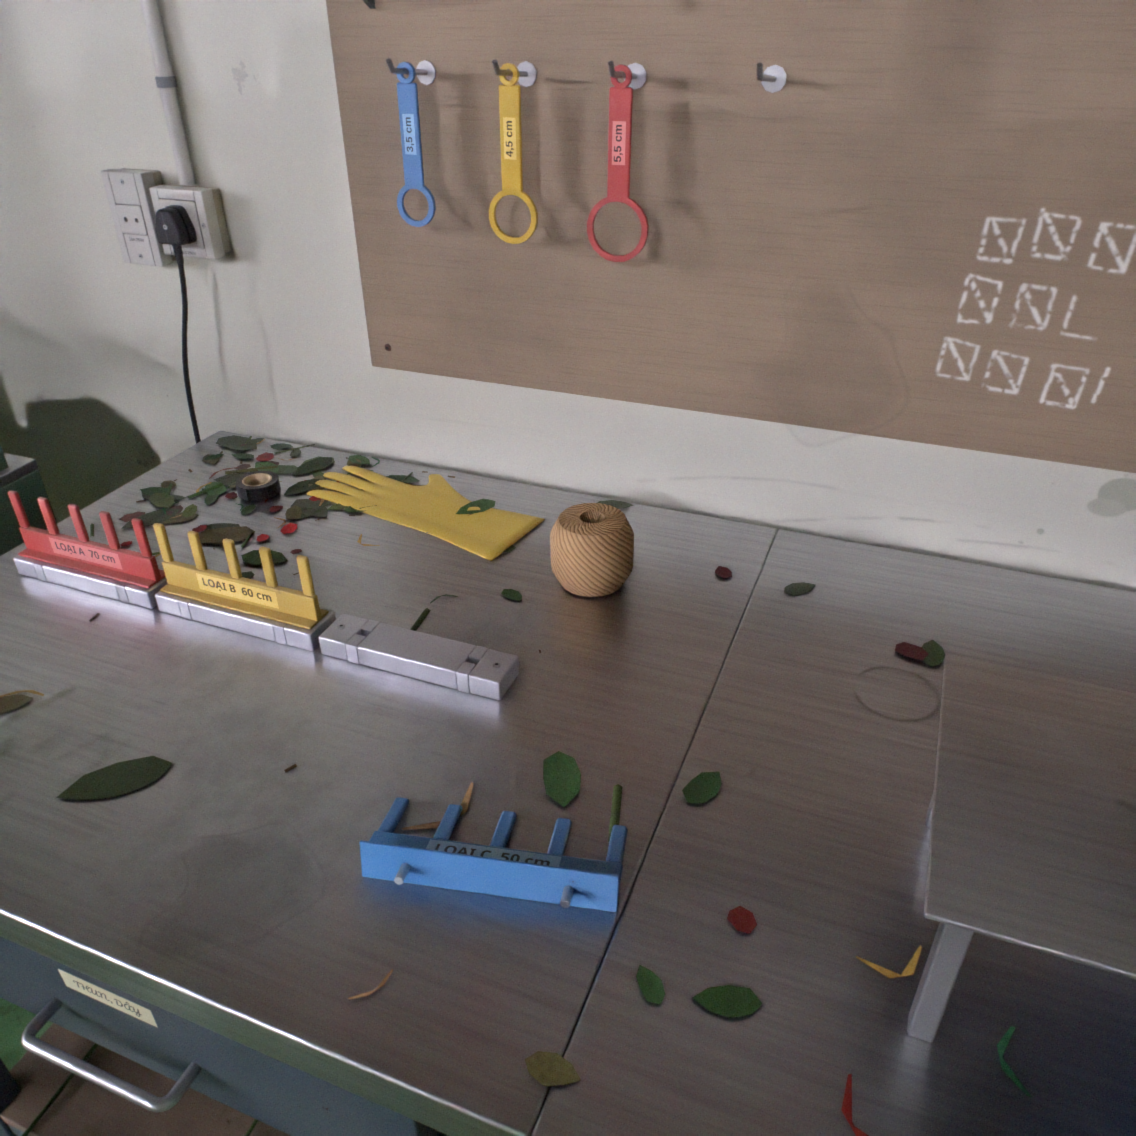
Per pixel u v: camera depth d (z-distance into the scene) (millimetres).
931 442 990
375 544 1080
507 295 1092
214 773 764
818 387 1006
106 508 1163
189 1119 1132
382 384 1257
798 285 960
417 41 980
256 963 613
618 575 963
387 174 1071
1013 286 884
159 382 1415
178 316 1333
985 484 1015
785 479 1103
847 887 660
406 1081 545
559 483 1229
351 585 1005
